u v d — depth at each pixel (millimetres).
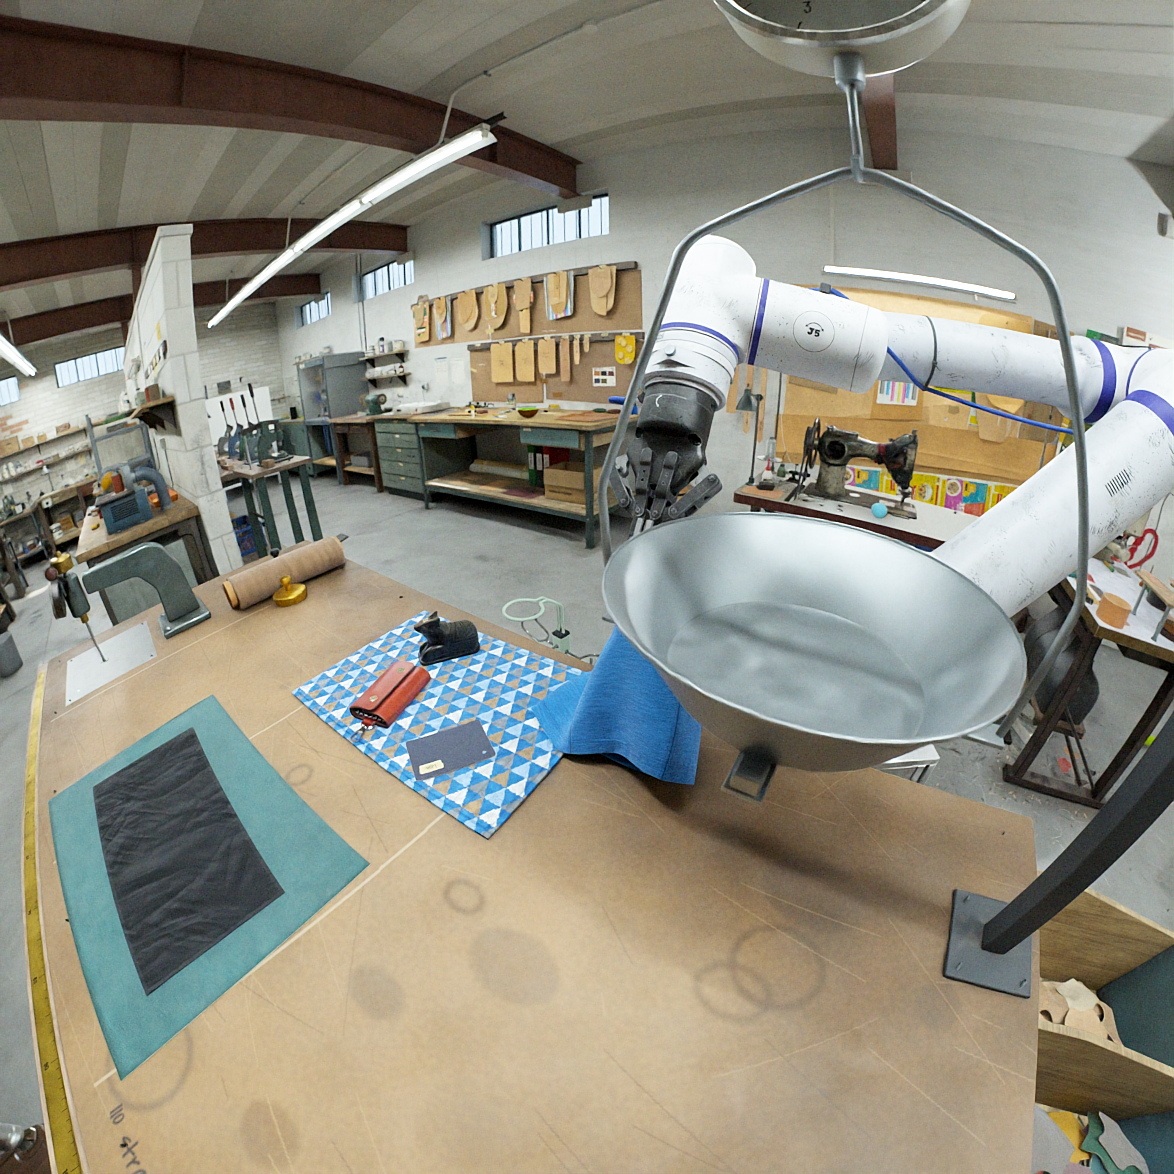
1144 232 935
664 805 463
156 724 521
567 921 348
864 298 2190
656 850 413
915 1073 178
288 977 266
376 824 432
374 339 4922
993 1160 99
